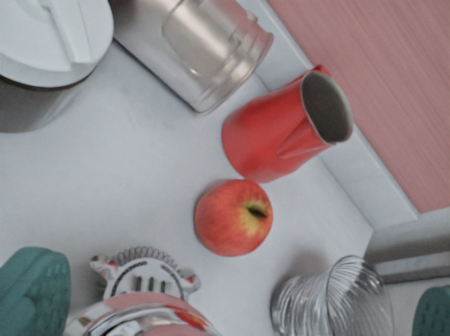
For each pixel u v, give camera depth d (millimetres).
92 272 307
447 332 98
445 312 100
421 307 113
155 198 361
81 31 223
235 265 390
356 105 472
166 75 364
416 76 422
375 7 404
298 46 467
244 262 398
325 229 488
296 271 437
